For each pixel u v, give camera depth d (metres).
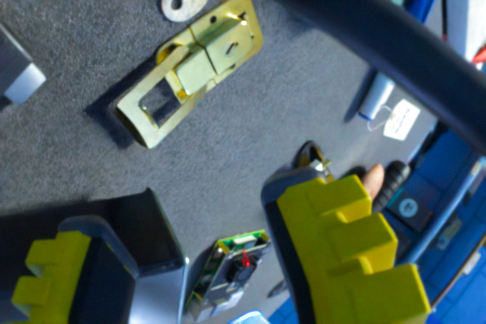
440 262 1.494
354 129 0.322
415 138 0.475
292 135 0.259
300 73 0.225
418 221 1.401
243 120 0.215
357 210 0.065
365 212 0.066
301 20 0.198
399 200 1.473
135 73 0.150
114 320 0.069
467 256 1.408
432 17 0.311
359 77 0.276
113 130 0.159
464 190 1.293
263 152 0.247
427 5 0.253
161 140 0.182
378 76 0.283
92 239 0.072
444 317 1.373
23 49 0.101
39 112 0.129
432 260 1.515
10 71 0.102
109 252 0.075
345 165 0.353
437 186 1.645
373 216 0.060
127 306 0.076
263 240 0.307
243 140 0.226
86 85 0.137
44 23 0.110
